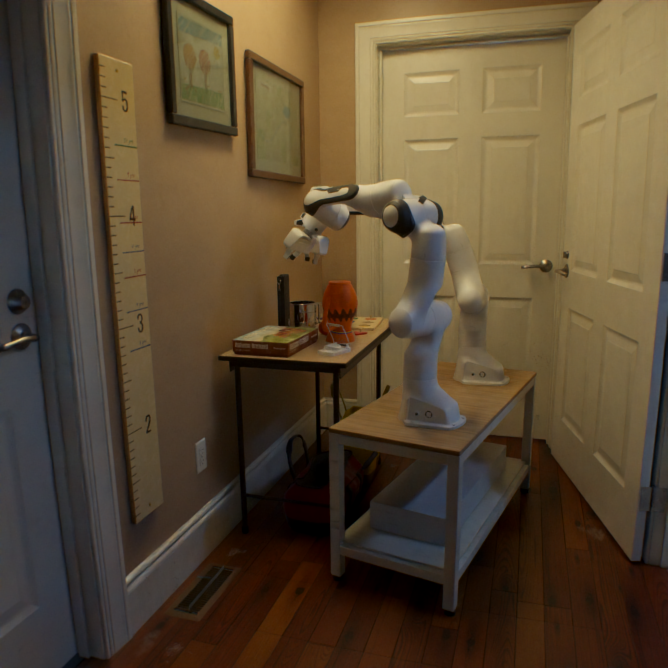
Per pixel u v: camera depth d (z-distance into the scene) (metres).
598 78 2.448
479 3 2.907
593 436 2.518
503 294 3.228
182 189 2.000
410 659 1.702
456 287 2.419
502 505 2.312
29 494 1.527
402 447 1.860
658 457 2.053
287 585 2.063
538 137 3.029
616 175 2.286
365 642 1.776
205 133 2.122
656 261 1.955
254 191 2.527
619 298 2.255
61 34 1.420
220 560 2.220
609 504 2.338
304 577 2.109
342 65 3.161
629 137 2.155
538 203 3.087
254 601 1.978
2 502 1.447
